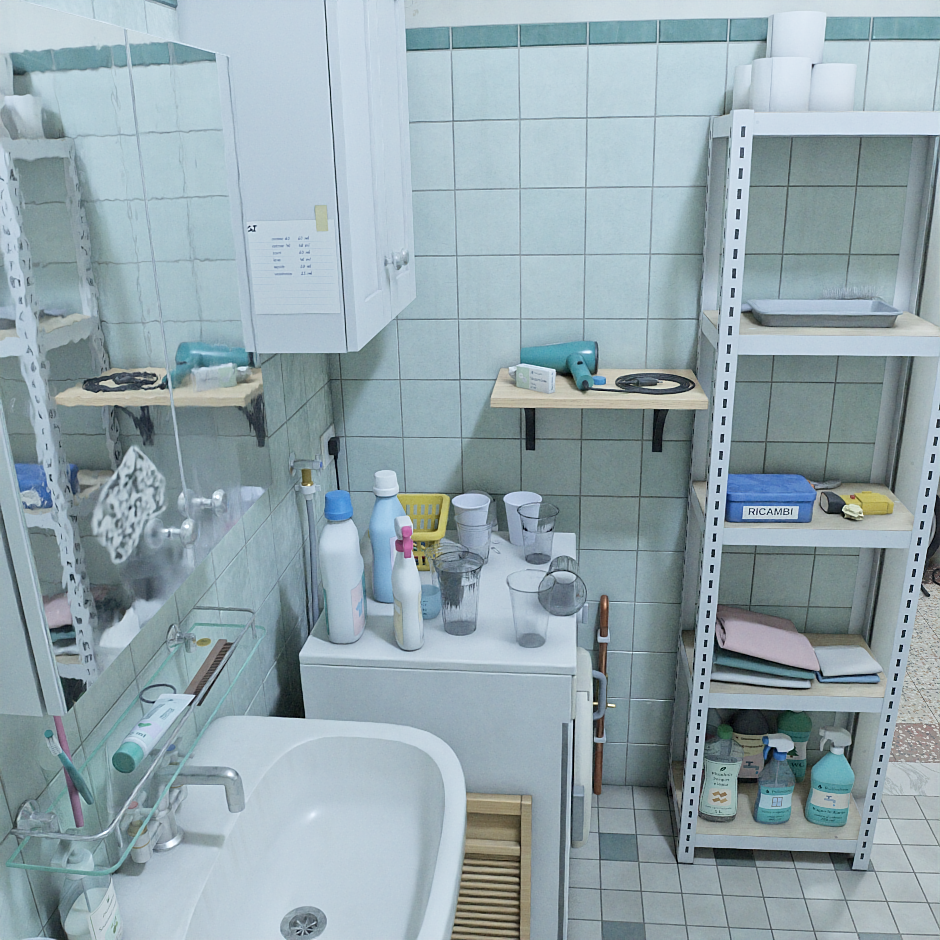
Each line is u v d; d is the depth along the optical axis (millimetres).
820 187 1932
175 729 1065
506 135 1969
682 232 1998
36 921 975
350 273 1406
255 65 1312
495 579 1924
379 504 1785
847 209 1941
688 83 1890
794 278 2005
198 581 1427
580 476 2227
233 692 1585
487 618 1762
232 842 1230
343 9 1308
